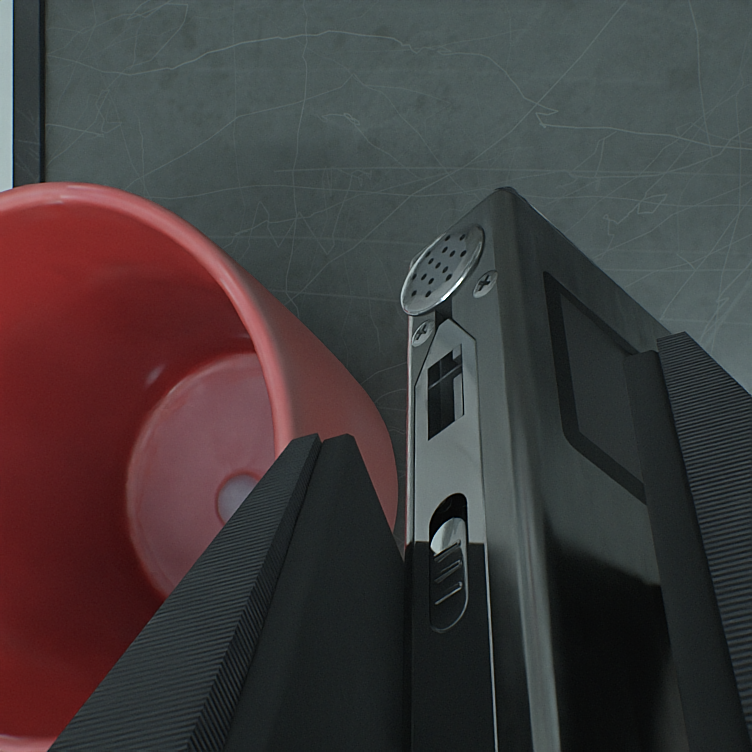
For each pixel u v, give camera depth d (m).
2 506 0.291
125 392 0.319
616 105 0.304
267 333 0.220
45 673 0.261
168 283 0.279
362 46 0.331
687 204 0.294
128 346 0.307
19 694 0.249
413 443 0.078
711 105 0.295
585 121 0.306
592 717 0.058
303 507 0.064
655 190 0.297
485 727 0.058
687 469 0.052
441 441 0.076
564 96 0.309
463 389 0.080
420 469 0.076
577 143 0.306
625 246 0.298
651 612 0.068
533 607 0.061
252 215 0.335
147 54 0.355
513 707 0.058
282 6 0.342
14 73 0.368
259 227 0.334
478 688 0.060
